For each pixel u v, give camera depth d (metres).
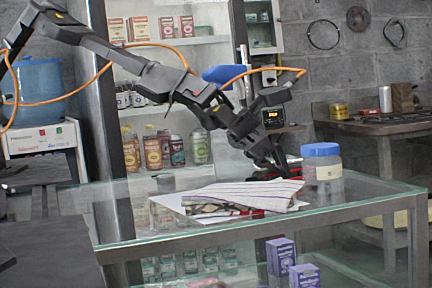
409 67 3.584
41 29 1.117
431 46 3.620
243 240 0.928
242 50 2.504
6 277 0.613
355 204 0.982
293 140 3.397
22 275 0.617
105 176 2.602
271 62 3.305
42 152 2.716
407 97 3.282
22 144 2.575
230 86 1.235
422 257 1.040
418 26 3.574
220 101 1.131
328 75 3.418
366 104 3.506
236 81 1.258
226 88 1.229
